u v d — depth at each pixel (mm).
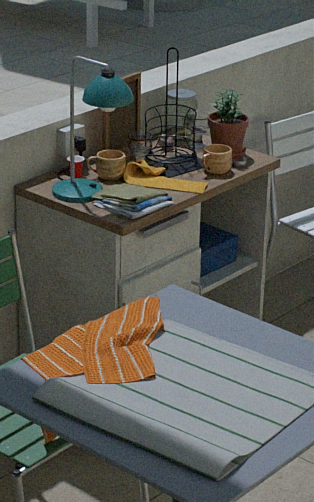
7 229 3847
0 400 2819
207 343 3061
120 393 2846
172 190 3788
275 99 4739
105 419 2721
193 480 2560
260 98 4663
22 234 3849
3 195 3791
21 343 4018
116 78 3514
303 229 4430
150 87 4197
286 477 3846
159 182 3827
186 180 3849
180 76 4314
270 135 4392
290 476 3851
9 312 3963
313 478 3844
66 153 3888
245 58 4525
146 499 3513
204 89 4389
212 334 3113
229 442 2676
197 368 2955
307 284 5035
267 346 3065
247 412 2787
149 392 2853
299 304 4878
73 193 3700
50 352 3006
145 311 3194
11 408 2799
